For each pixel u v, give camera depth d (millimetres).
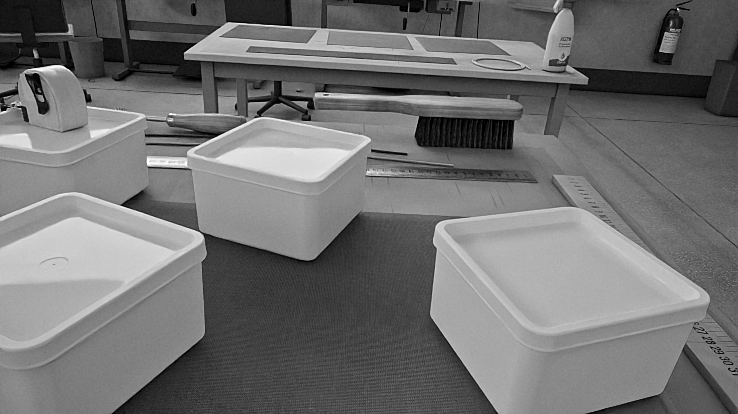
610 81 4883
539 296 296
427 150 681
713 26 4687
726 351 360
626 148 3557
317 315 374
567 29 1776
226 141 466
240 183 416
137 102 3743
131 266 296
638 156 3434
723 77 4362
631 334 276
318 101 663
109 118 510
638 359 295
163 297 294
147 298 283
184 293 310
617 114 4280
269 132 503
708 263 2293
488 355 302
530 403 281
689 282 305
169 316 303
